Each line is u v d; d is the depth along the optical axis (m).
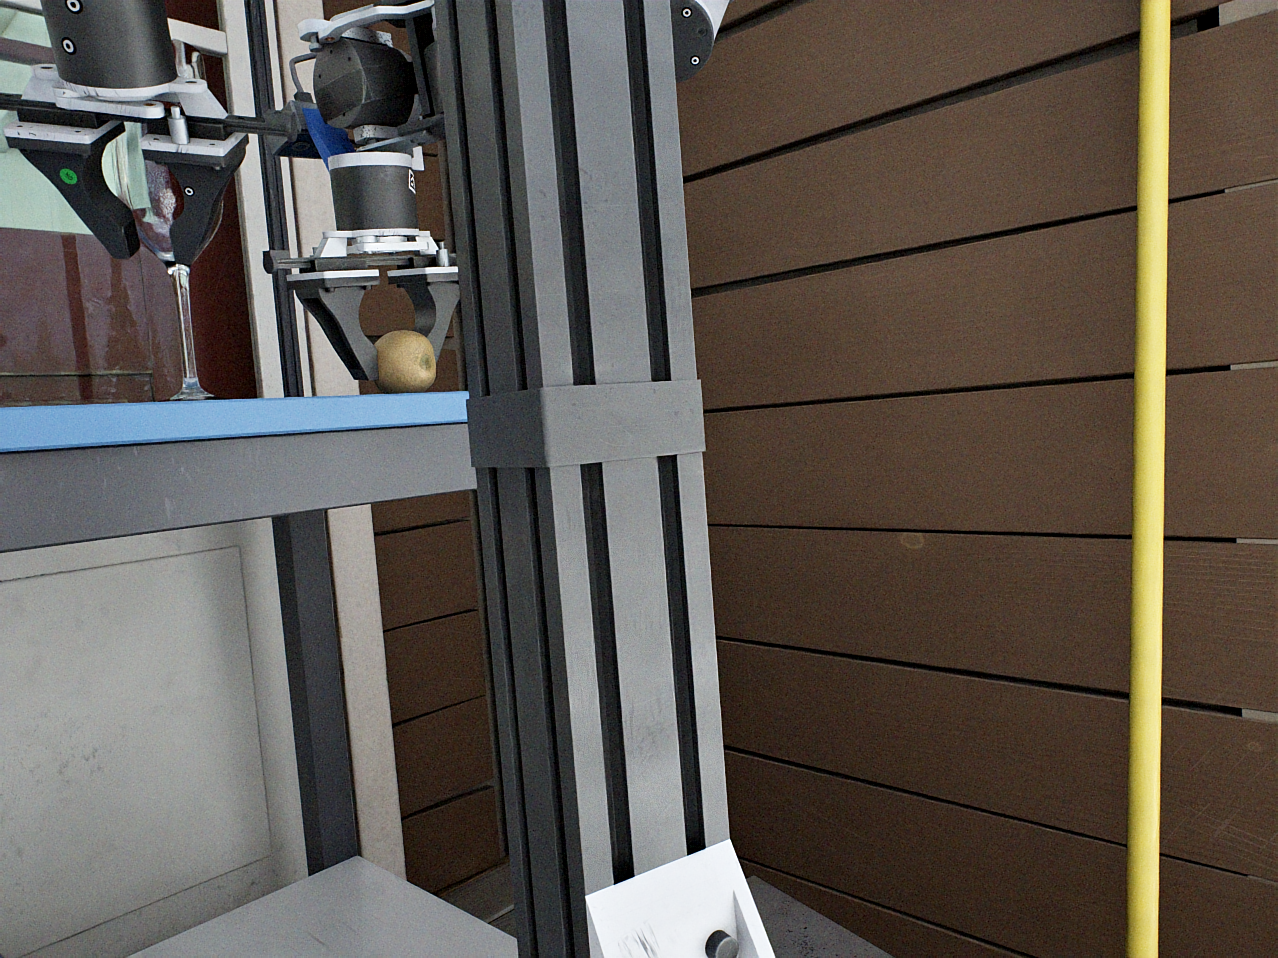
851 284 1.086
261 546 1.330
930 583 1.055
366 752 1.451
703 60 0.548
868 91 1.047
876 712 1.121
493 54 0.294
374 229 0.614
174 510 0.501
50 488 0.458
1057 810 0.980
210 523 0.516
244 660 1.307
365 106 0.598
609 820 0.311
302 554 1.183
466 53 0.307
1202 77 0.823
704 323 1.246
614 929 0.294
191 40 1.259
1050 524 0.955
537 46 0.281
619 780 0.310
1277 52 0.784
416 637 1.547
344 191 0.611
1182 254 0.848
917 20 0.999
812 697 1.184
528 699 0.317
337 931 1.045
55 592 1.138
